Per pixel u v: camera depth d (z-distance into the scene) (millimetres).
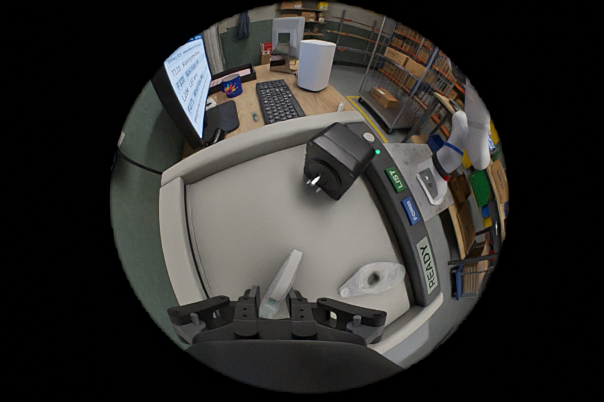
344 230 173
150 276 116
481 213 1333
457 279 801
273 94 473
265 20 851
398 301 142
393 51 752
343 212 180
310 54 352
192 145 245
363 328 57
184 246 120
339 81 1881
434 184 478
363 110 1612
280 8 577
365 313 67
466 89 121
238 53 1371
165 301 119
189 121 194
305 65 410
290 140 195
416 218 152
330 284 149
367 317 62
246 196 176
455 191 1043
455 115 281
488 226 1140
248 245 157
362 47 1792
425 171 508
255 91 515
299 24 303
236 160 185
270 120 413
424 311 110
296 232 167
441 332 624
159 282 133
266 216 170
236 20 619
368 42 1622
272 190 182
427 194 518
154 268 139
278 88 503
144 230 148
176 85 118
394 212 162
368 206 185
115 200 69
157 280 130
